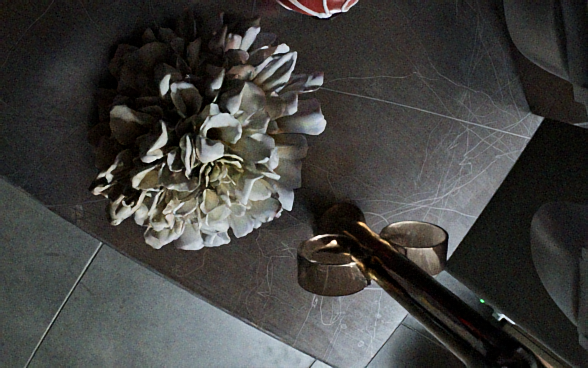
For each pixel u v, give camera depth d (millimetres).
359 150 336
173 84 239
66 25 261
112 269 1215
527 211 974
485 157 371
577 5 95
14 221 1109
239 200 256
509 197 1023
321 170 332
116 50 253
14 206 1101
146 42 256
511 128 372
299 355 1449
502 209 1021
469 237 1048
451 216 374
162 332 1299
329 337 367
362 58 321
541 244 135
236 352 1382
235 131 249
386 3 316
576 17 96
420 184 358
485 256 995
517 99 367
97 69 273
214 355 1364
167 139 240
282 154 284
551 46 104
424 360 1611
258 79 275
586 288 118
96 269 1202
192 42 251
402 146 346
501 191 1046
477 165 370
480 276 980
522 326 862
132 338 1277
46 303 1181
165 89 238
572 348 766
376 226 355
